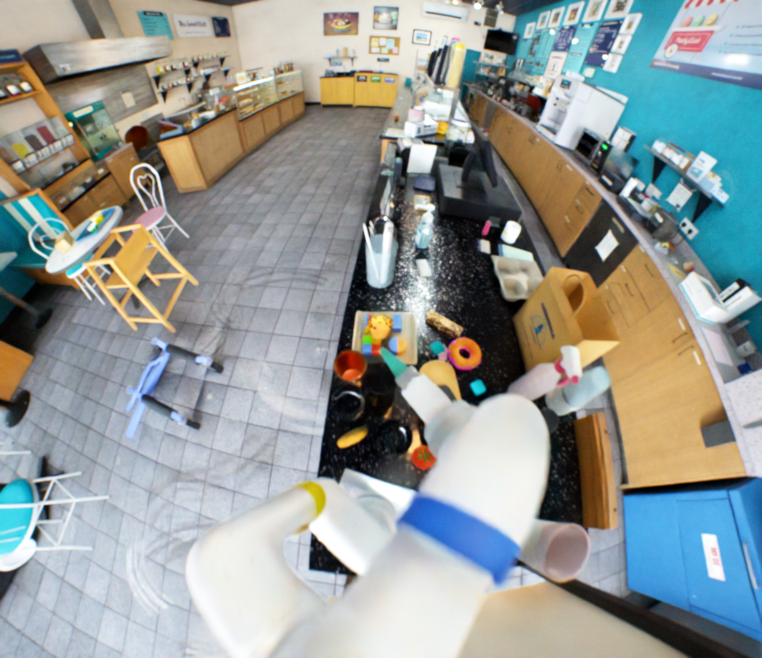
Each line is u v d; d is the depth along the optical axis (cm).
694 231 110.4
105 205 200.4
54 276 135.5
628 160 148.3
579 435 61.2
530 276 97.8
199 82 320.8
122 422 105.9
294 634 8.4
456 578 9.9
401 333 75.3
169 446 107.3
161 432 110.4
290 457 118.7
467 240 106.1
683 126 97.8
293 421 129.7
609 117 165.0
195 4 202.3
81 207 164.2
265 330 158.7
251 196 248.7
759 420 42.5
